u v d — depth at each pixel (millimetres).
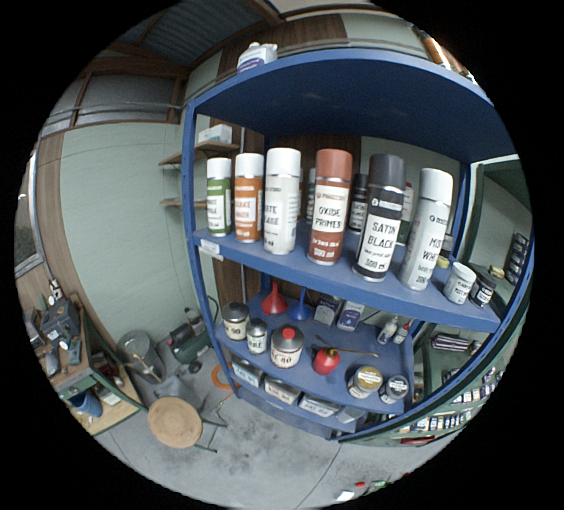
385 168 173
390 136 359
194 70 710
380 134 375
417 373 522
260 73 179
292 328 491
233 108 327
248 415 804
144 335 928
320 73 162
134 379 783
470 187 229
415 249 195
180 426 340
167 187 1101
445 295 168
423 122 187
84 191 486
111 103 359
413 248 199
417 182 397
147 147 819
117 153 624
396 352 457
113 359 715
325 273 259
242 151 726
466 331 320
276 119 418
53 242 302
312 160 594
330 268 275
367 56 86
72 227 451
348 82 169
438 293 181
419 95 110
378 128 336
